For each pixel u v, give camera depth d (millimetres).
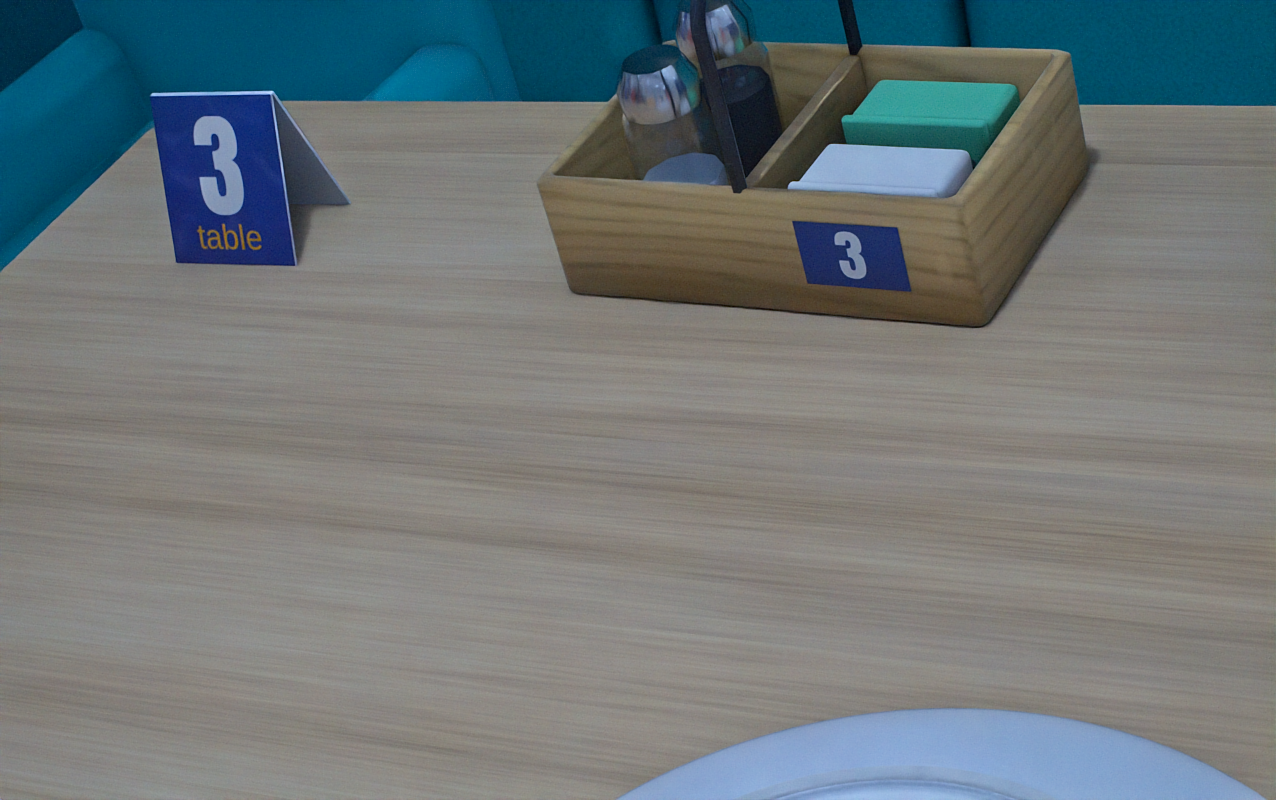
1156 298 851
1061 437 802
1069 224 902
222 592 846
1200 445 781
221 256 1034
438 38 1433
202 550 870
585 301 941
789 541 793
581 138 939
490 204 1020
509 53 1599
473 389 911
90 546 889
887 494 800
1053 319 856
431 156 1068
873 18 1473
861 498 802
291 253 1017
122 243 1074
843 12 933
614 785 721
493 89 1458
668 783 692
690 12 842
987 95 901
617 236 917
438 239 1007
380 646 801
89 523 901
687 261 908
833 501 804
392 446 893
